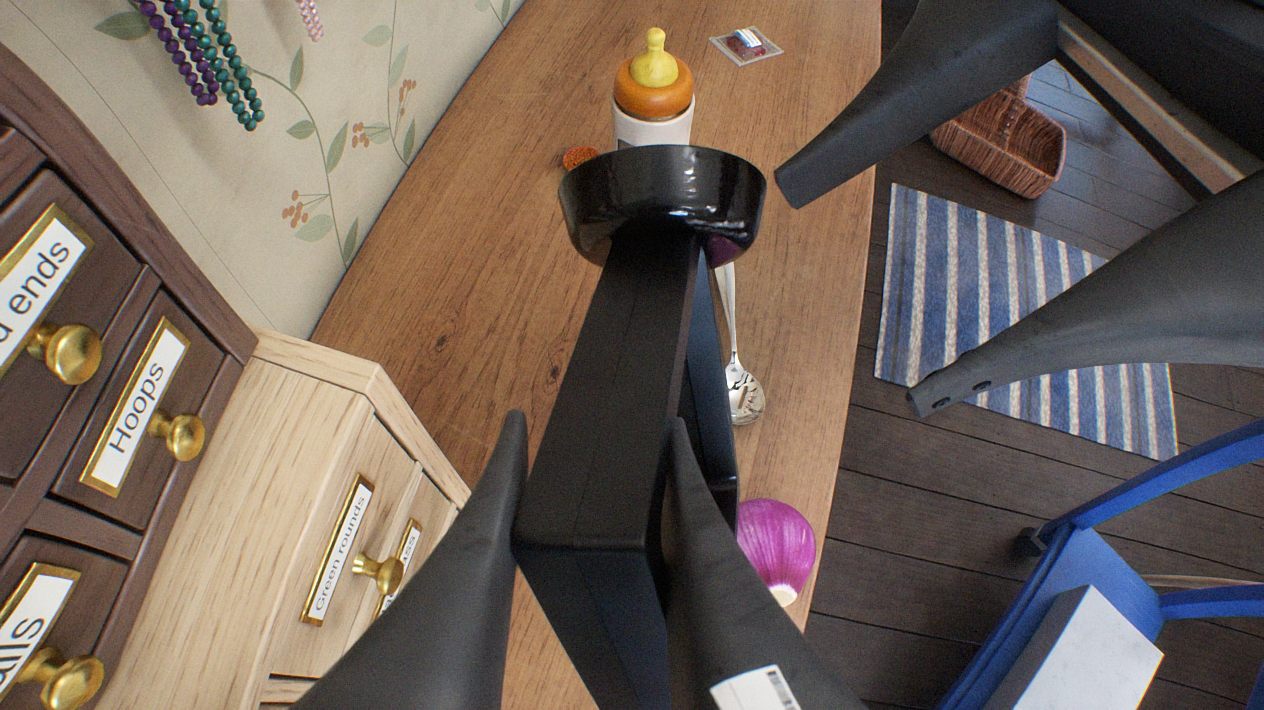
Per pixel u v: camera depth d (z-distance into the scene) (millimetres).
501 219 584
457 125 642
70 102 247
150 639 169
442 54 612
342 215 536
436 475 292
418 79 585
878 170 1680
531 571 96
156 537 178
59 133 115
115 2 252
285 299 488
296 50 403
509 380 512
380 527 246
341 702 62
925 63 143
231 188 388
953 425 1346
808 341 528
